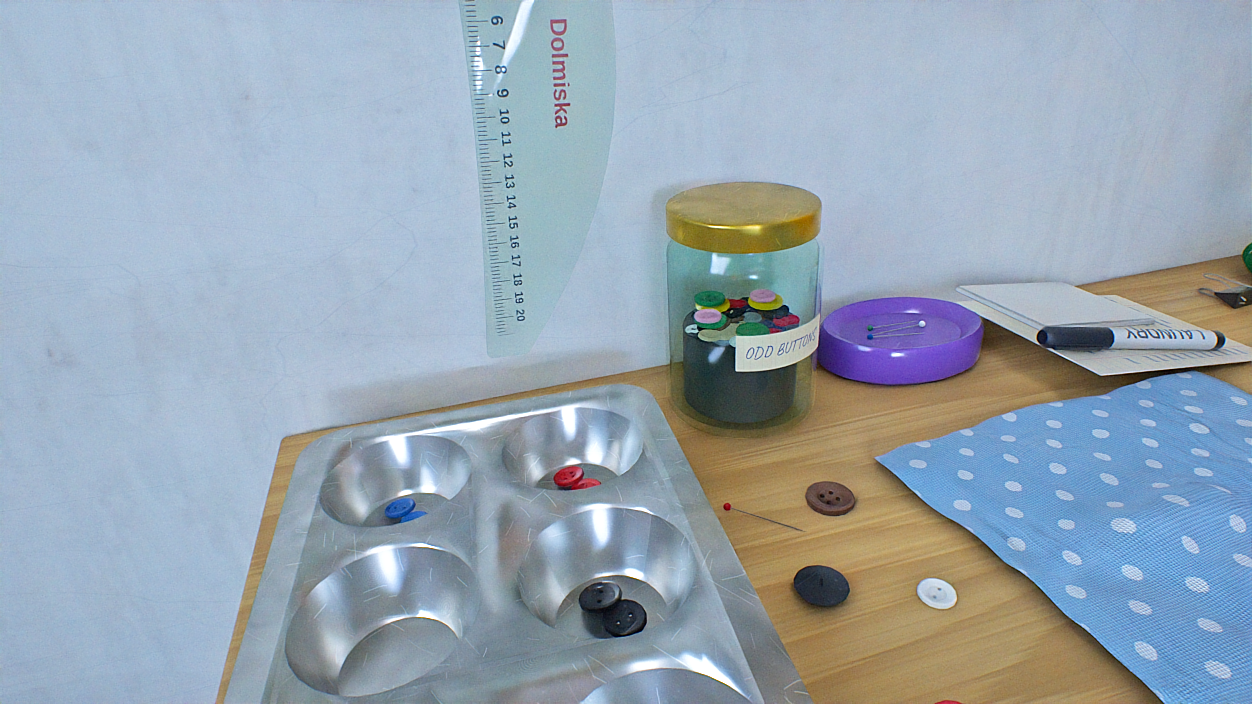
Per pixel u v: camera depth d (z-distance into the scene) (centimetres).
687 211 36.2
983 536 30.7
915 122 45.1
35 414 38.2
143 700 47.6
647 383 45.0
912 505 33.7
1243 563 28.5
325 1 33.9
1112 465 34.5
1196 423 36.4
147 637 45.7
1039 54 45.5
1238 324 47.3
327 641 27.4
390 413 43.7
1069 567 29.0
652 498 30.9
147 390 39.2
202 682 48.3
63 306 36.3
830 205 46.0
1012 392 41.7
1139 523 29.7
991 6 43.2
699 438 39.4
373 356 41.9
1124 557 28.9
